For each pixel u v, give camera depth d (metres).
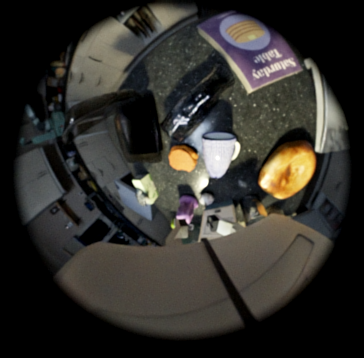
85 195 1.131
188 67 0.147
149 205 0.684
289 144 0.132
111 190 1.253
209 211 0.332
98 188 1.047
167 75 0.171
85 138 0.954
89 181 1.111
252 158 0.217
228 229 0.077
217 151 0.166
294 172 0.160
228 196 0.314
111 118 0.304
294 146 0.122
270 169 0.179
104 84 0.694
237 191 0.290
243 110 0.166
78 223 0.854
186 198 0.356
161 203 0.494
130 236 1.664
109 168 1.306
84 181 1.164
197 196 0.367
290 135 0.138
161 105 0.225
